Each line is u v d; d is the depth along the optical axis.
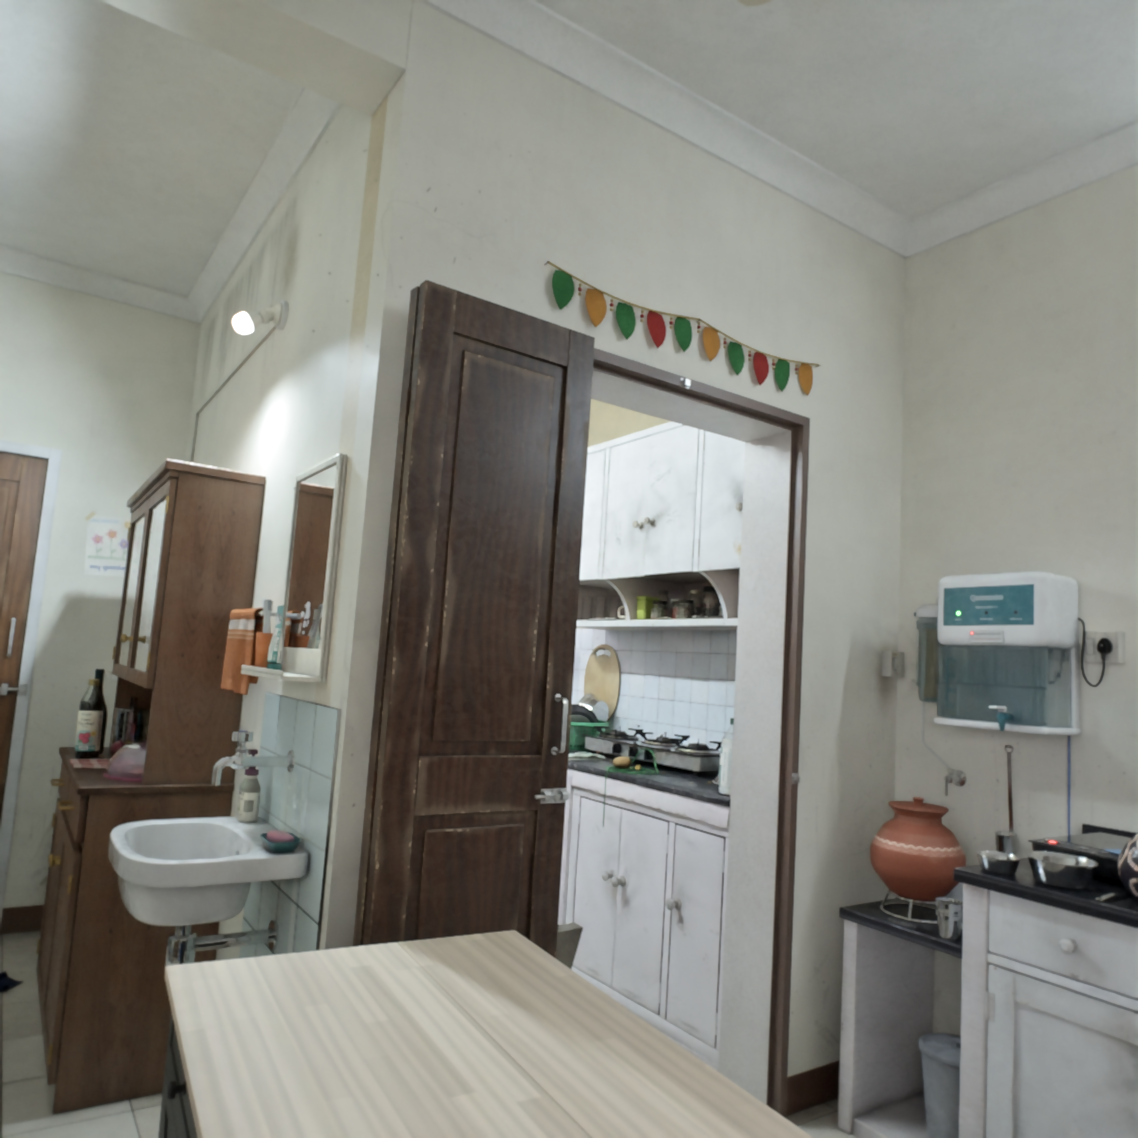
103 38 2.277
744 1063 2.518
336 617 1.902
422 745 1.729
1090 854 1.919
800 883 2.534
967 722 2.411
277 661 2.050
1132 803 2.225
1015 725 2.298
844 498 2.752
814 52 2.168
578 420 1.993
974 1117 1.873
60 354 3.724
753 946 2.543
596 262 2.227
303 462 2.276
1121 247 2.409
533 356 1.931
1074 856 1.902
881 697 2.803
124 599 3.144
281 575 2.329
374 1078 1.030
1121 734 2.267
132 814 2.346
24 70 2.426
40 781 3.592
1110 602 2.328
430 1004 1.263
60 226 3.353
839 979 2.609
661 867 2.931
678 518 3.171
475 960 1.462
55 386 3.706
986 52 2.126
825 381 2.731
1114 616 2.315
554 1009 1.275
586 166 2.227
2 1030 2.648
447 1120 0.947
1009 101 2.298
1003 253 2.710
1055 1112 1.747
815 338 2.715
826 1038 2.561
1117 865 1.862
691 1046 2.712
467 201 2.017
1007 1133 1.814
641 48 2.195
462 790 1.765
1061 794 2.376
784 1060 2.434
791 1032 2.477
